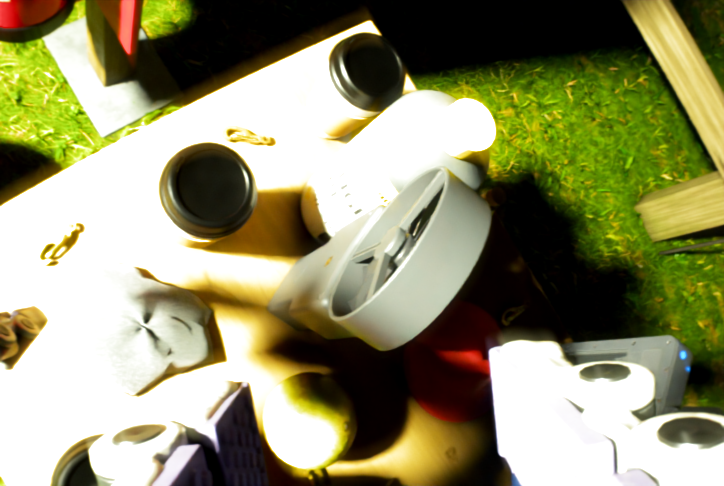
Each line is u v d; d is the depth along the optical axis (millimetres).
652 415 77
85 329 401
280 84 517
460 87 1361
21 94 958
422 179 327
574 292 1411
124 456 76
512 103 1419
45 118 970
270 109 508
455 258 262
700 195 1374
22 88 960
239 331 462
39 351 396
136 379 410
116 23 727
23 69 966
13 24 618
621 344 485
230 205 371
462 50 1392
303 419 400
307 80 529
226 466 89
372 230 351
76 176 429
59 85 976
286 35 1205
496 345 482
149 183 453
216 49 1133
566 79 1519
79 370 406
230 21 1157
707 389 1577
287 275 477
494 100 1415
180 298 431
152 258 443
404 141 344
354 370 497
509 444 99
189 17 1120
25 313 259
